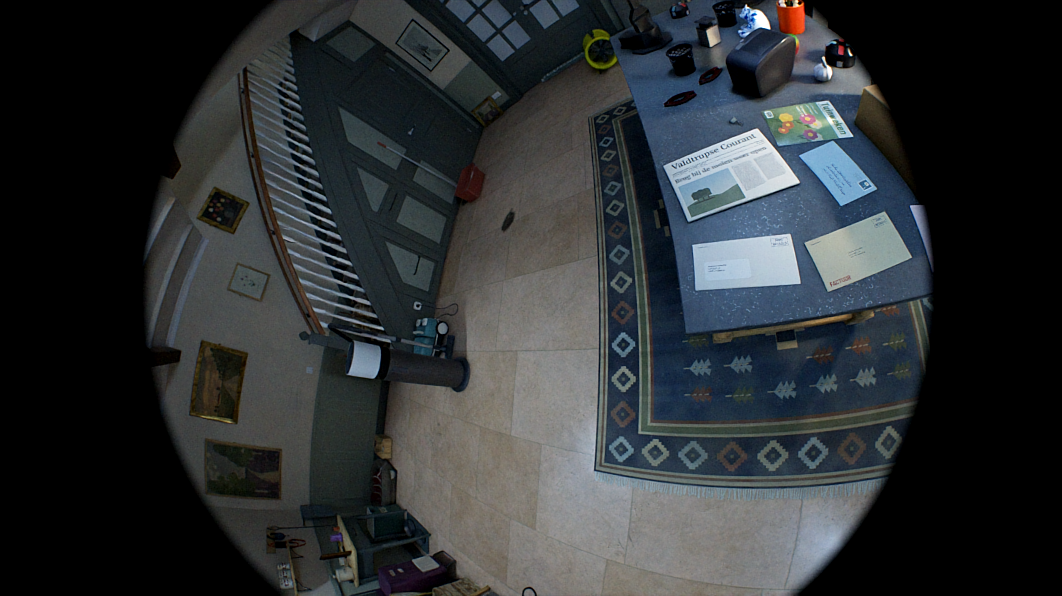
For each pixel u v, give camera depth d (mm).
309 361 2283
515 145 2834
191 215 1244
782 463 647
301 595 682
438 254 2875
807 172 353
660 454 992
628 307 1351
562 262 1766
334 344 1799
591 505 1089
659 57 737
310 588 788
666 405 1060
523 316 1841
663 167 599
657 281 1286
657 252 1333
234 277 1673
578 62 2696
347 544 1245
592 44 2029
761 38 342
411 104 2702
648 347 1212
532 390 1584
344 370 2613
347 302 2760
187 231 1027
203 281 1380
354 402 2619
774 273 374
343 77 1920
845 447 491
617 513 995
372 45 2166
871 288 237
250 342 1759
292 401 2018
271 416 1779
